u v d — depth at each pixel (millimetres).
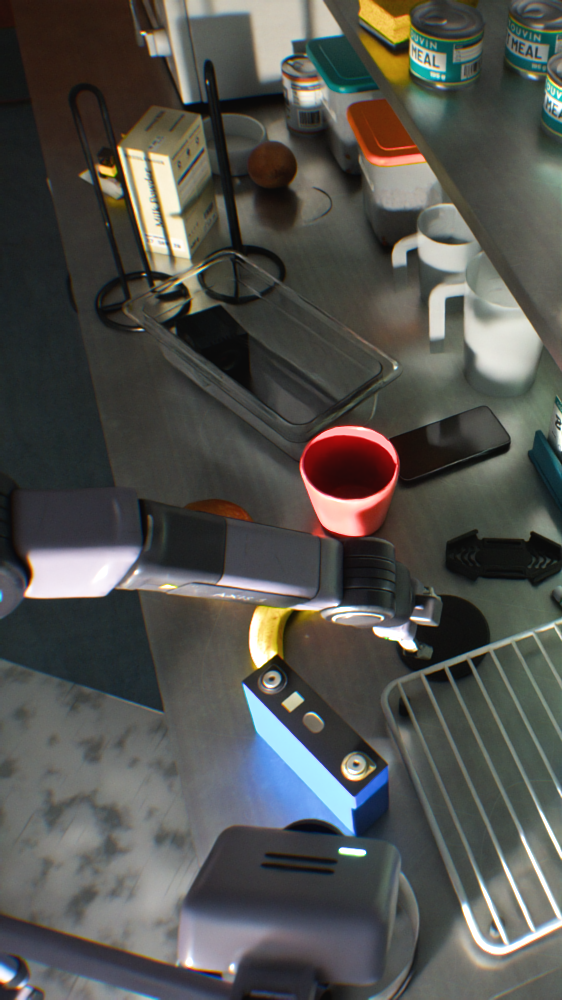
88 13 1771
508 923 803
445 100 920
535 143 884
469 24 914
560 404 1063
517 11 941
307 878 417
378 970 402
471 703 933
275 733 831
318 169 1509
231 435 1130
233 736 888
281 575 645
